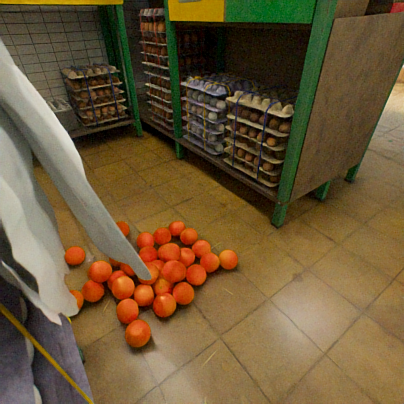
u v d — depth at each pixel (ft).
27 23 4.820
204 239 3.363
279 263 3.018
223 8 2.839
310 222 3.577
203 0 3.035
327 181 3.723
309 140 2.826
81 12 5.199
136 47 6.122
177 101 4.461
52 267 0.650
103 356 2.237
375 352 2.218
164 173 4.734
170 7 3.582
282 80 3.786
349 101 2.927
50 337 0.996
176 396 1.993
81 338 2.365
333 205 3.869
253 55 4.040
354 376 2.078
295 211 3.777
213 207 3.898
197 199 4.069
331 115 2.843
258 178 3.511
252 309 2.563
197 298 2.677
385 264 2.966
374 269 2.913
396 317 2.462
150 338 2.354
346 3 2.359
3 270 0.593
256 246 3.243
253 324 2.439
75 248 3.002
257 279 2.848
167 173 4.731
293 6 2.220
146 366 2.166
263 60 3.924
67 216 3.799
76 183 0.653
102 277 2.545
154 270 2.539
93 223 0.869
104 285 2.825
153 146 5.680
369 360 2.169
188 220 3.672
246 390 2.014
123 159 5.219
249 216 3.712
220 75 4.238
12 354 0.623
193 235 3.162
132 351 2.265
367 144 3.932
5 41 4.766
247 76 4.298
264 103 3.061
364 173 4.583
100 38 5.604
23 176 0.577
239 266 2.998
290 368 2.131
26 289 0.604
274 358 2.195
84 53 5.565
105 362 2.198
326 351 2.231
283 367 2.138
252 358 2.199
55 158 0.614
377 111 3.524
